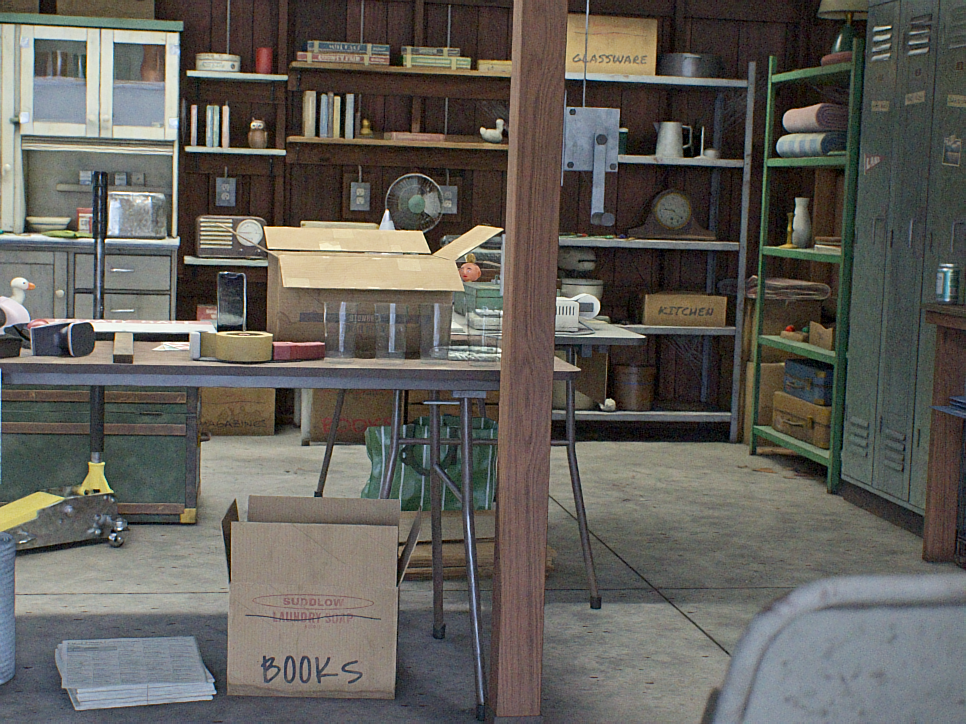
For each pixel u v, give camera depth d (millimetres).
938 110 5334
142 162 7241
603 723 3414
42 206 7187
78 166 7195
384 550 3485
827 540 5341
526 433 3166
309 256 3494
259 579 3490
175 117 6942
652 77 7146
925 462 5381
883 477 5704
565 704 3532
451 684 3646
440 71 7187
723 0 7678
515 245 3123
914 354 5476
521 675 3217
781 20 7737
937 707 1402
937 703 1399
